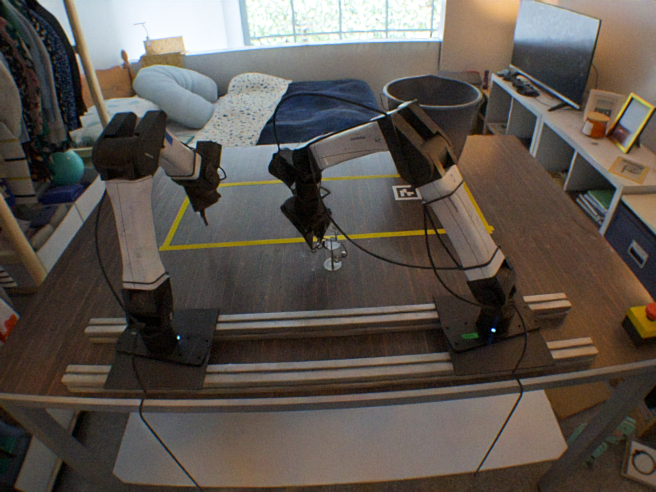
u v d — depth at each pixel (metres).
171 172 0.796
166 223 1.181
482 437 1.270
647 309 0.738
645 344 0.753
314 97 2.725
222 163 1.469
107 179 0.611
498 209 1.169
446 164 0.667
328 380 0.714
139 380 0.658
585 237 1.049
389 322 0.812
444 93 1.338
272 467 1.227
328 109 2.628
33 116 1.333
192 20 4.890
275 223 1.156
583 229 1.078
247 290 0.948
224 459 1.249
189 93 2.613
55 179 1.678
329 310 0.837
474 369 0.701
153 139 0.631
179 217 1.202
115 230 1.165
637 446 1.359
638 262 1.437
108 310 0.908
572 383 0.775
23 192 1.315
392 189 1.276
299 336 0.829
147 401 0.728
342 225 1.136
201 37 5.290
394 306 0.838
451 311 0.812
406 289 0.931
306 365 0.733
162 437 1.308
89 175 1.875
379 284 0.947
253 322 0.828
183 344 0.759
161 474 1.204
